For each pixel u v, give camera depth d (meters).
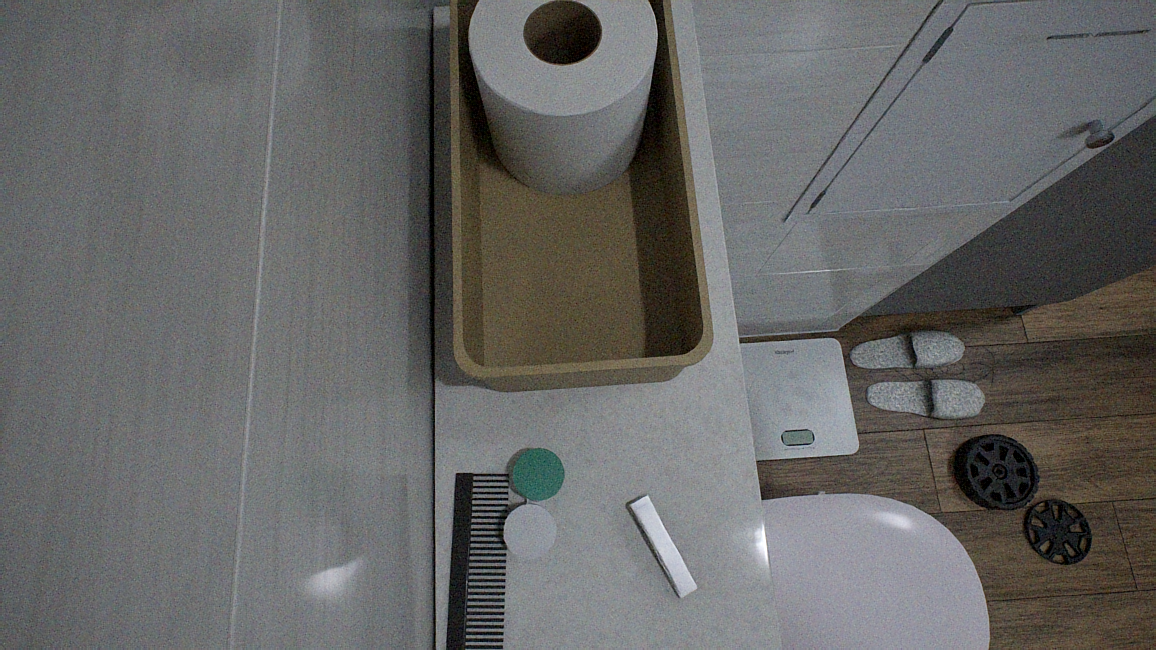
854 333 1.596
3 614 0.100
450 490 0.387
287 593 0.195
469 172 0.396
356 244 0.280
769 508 1.059
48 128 0.115
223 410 0.166
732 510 0.382
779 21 0.530
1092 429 1.524
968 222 0.978
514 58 0.355
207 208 0.165
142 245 0.139
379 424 0.296
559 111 0.345
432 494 0.390
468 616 0.367
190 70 0.162
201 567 0.153
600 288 0.417
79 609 0.115
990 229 1.030
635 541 0.377
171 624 0.140
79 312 0.120
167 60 0.152
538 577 0.373
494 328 0.411
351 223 0.276
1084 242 1.118
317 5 0.252
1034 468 1.456
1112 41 0.578
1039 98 0.659
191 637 0.147
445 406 0.401
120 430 0.129
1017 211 0.966
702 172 0.444
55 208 0.116
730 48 0.558
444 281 0.424
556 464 0.373
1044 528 1.453
